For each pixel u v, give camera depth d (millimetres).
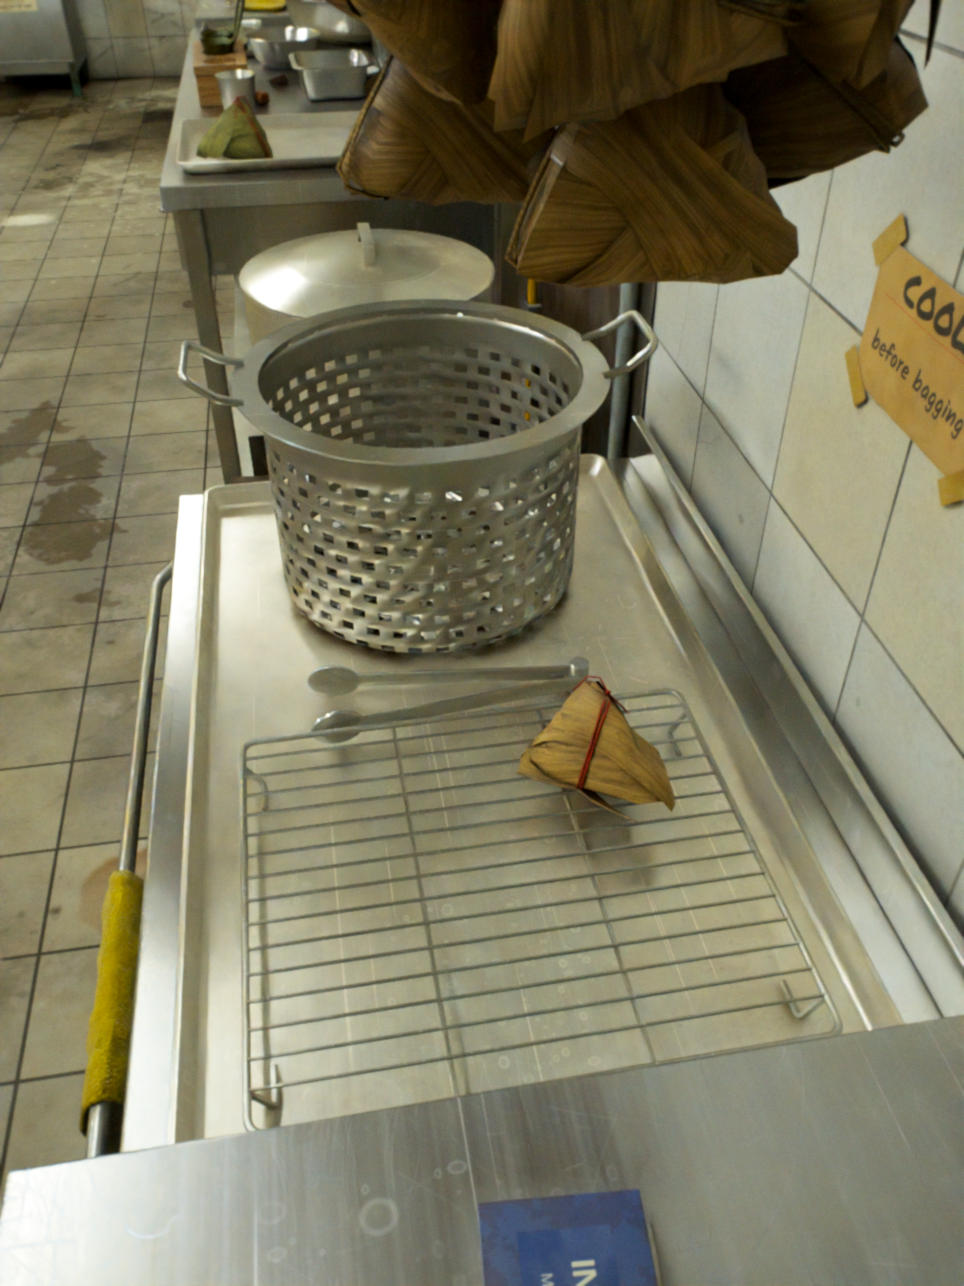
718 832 871
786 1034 768
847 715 928
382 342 1201
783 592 1033
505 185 435
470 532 999
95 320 3392
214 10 2909
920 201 739
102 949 915
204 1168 496
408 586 1181
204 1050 758
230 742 999
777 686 1011
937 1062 537
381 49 2302
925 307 743
